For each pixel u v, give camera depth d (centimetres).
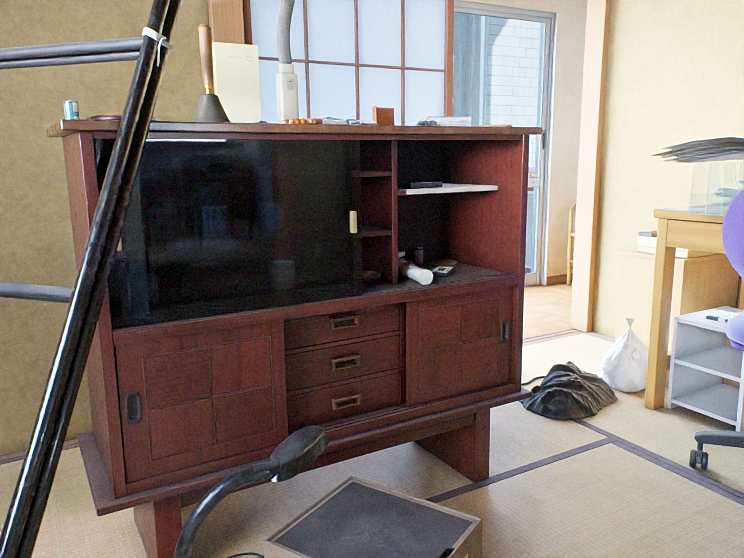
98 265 100.9
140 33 194.2
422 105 250.0
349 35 229.6
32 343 192.6
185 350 124.1
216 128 118.4
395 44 239.7
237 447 133.1
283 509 160.5
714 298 241.2
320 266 174.1
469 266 180.7
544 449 191.0
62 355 95.8
